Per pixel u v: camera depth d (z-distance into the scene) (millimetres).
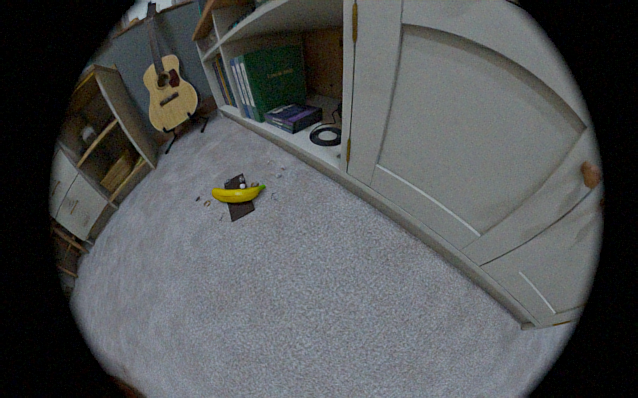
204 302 244
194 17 333
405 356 183
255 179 451
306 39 474
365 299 260
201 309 233
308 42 483
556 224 54
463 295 233
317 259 311
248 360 183
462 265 254
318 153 386
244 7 227
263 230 352
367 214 369
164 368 109
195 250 316
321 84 635
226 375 153
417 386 136
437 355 169
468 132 122
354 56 151
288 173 459
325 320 240
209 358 169
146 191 472
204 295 253
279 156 511
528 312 103
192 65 622
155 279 252
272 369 178
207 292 258
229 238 339
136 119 447
